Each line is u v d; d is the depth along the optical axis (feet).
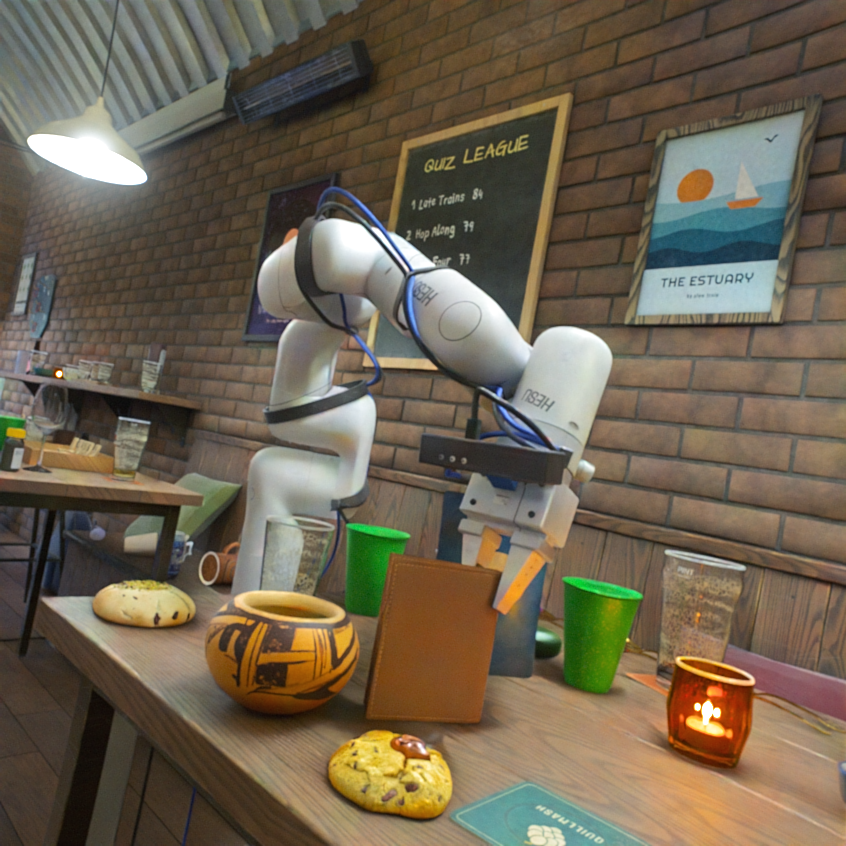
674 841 1.496
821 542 4.372
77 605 2.396
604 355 2.129
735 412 4.860
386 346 7.541
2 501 5.424
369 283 2.764
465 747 1.775
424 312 2.255
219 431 9.856
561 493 1.969
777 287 4.730
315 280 2.733
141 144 12.856
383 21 8.561
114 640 2.110
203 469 9.575
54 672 8.209
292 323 3.384
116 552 8.093
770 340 4.772
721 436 4.900
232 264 10.374
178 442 10.706
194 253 11.323
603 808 1.581
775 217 4.846
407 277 2.389
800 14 5.008
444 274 2.321
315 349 3.303
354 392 3.398
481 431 6.452
